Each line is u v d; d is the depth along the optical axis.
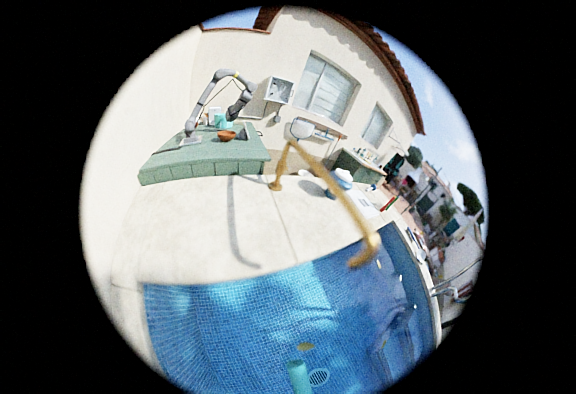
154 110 0.256
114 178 0.129
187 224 0.322
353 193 0.786
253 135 0.770
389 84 0.748
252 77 0.717
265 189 0.538
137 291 0.117
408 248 0.624
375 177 2.092
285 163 0.462
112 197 0.129
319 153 1.873
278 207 0.487
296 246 0.392
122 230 0.174
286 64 0.653
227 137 0.550
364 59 0.481
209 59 0.362
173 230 0.288
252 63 0.572
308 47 0.459
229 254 0.312
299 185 0.634
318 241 0.429
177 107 0.498
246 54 0.458
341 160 1.975
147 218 0.263
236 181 0.522
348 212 0.197
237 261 0.307
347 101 1.228
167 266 0.216
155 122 0.317
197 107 0.382
